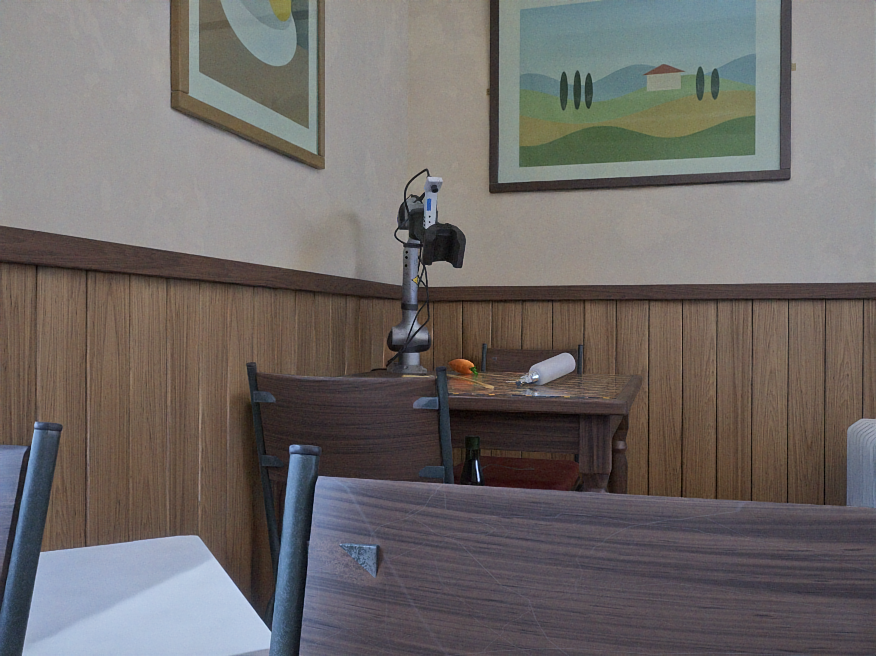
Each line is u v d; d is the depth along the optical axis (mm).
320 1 2111
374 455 1246
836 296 2464
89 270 1313
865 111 2459
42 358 1216
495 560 387
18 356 1170
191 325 1591
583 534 382
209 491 1655
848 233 2473
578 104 2698
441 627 384
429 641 383
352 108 2384
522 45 2753
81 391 1296
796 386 2516
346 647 386
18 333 1170
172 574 853
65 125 1258
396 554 394
